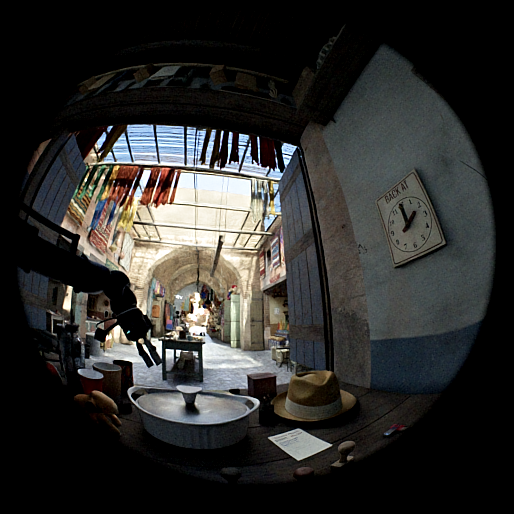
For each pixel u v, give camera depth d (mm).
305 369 3570
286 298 7645
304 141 1189
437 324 323
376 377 476
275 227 6755
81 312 3044
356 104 656
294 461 183
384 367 460
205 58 825
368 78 537
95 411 174
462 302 259
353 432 244
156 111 963
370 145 614
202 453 208
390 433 168
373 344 537
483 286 195
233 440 260
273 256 6481
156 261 7129
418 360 345
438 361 275
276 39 709
